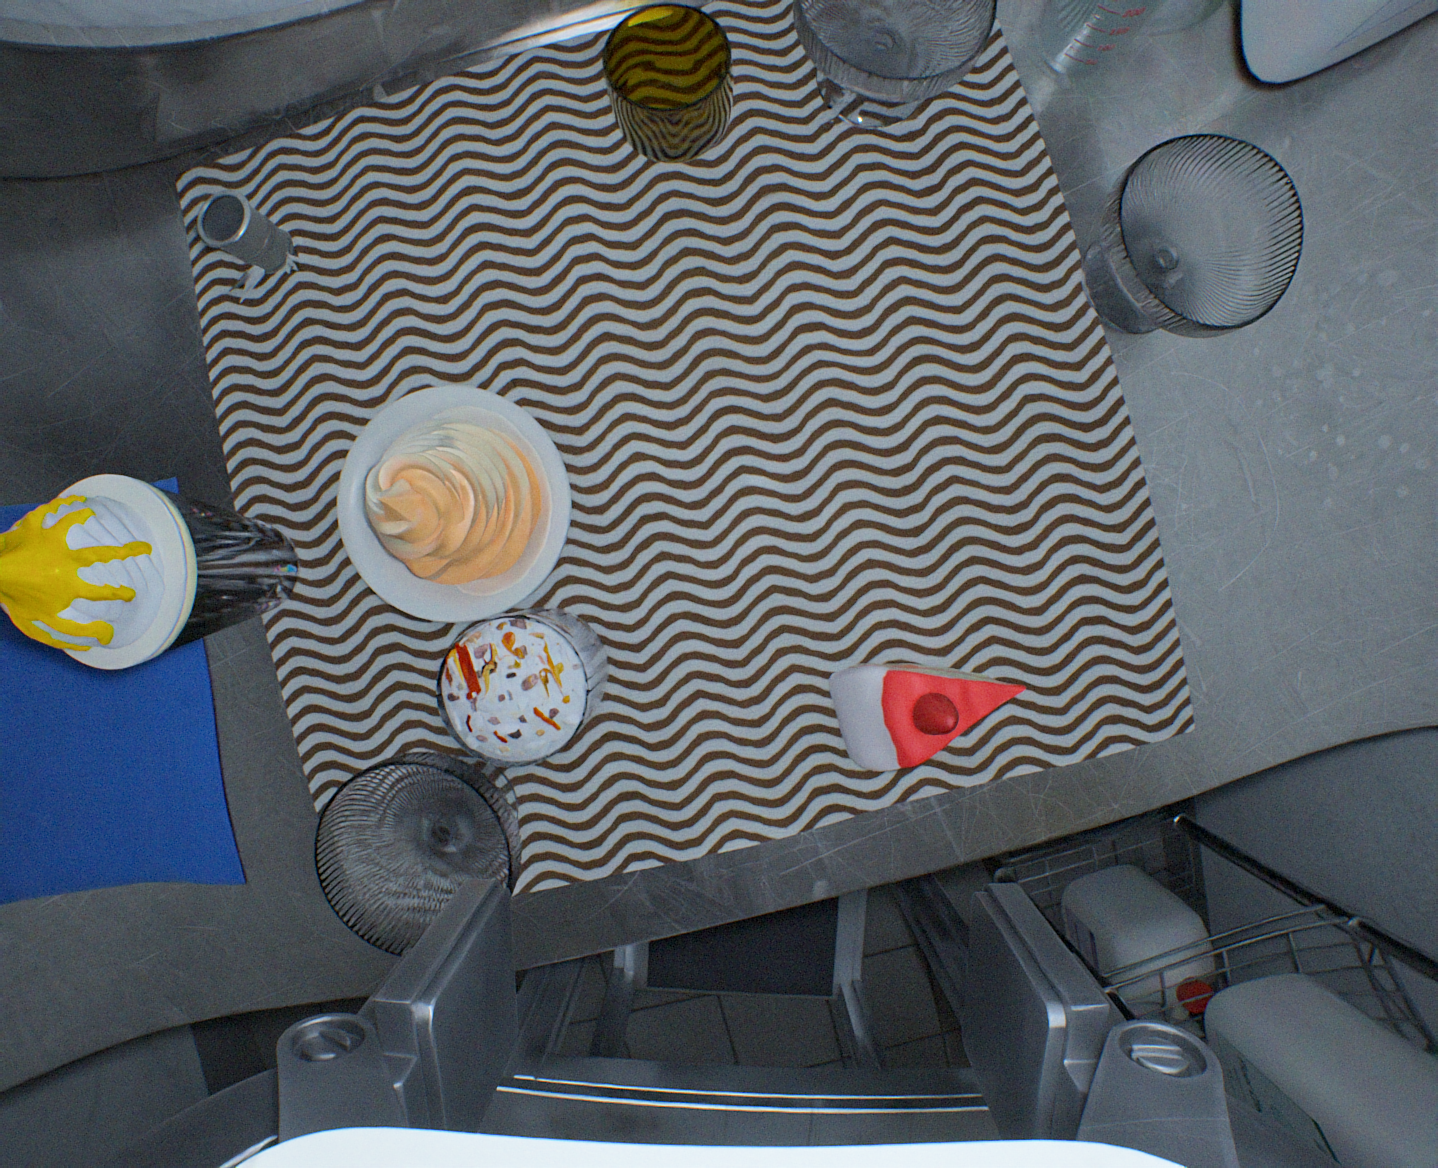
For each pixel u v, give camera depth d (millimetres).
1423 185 516
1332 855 942
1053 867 1452
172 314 540
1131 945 1067
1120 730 534
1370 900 908
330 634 545
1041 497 529
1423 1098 745
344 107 532
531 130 528
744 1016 1477
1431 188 516
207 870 552
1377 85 514
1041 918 114
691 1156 64
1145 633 530
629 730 542
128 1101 1231
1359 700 529
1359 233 517
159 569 382
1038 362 526
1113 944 1093
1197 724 533
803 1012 1474
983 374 527
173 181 537
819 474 532
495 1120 516
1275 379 522
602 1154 64
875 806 540
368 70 510
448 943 110
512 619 458
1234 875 1189
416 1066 94
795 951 1215
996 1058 112
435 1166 61
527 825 546
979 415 528
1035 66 518
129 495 384
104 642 364
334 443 540
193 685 547
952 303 526
